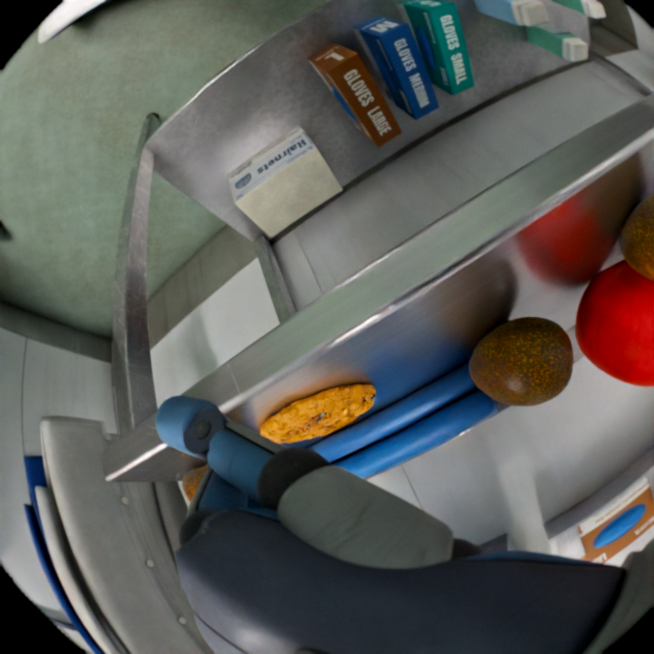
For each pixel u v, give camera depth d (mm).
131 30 406
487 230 139
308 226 889
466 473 534
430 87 535
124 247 374
